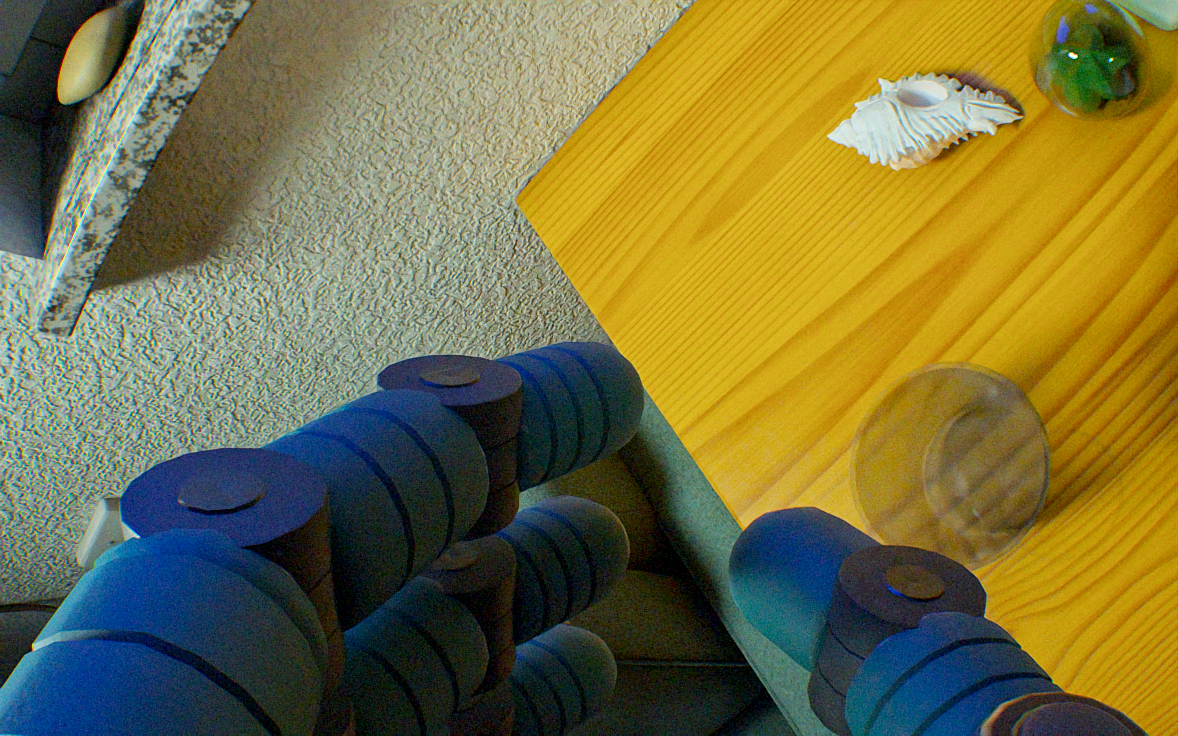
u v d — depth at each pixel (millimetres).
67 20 390
